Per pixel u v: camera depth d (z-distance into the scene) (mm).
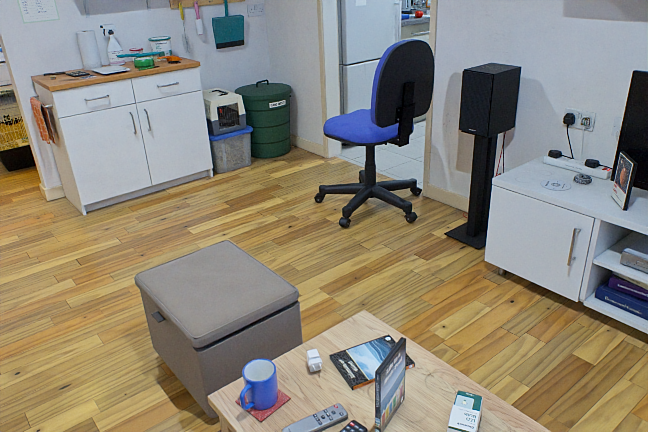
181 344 1786
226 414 1315
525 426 1243
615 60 2290
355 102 4172
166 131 3528
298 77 4114
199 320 1698
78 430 1826
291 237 3002
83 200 3329
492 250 2493
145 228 3182
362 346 1497
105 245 3012
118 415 1879
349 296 2465
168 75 3416
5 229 3252
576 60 2419
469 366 2022
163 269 2000
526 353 2072
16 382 2050
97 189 3362
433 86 3104
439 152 3227
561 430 1739
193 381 1810
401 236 2957
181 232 3115
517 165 2829
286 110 4104
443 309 2346
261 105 3972
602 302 2183
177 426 1823
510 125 2645
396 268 2664
